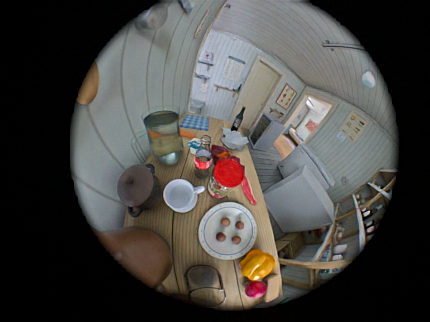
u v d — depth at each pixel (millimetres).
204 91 1600
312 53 386
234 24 404
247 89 1770
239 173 173
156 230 90
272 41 614
